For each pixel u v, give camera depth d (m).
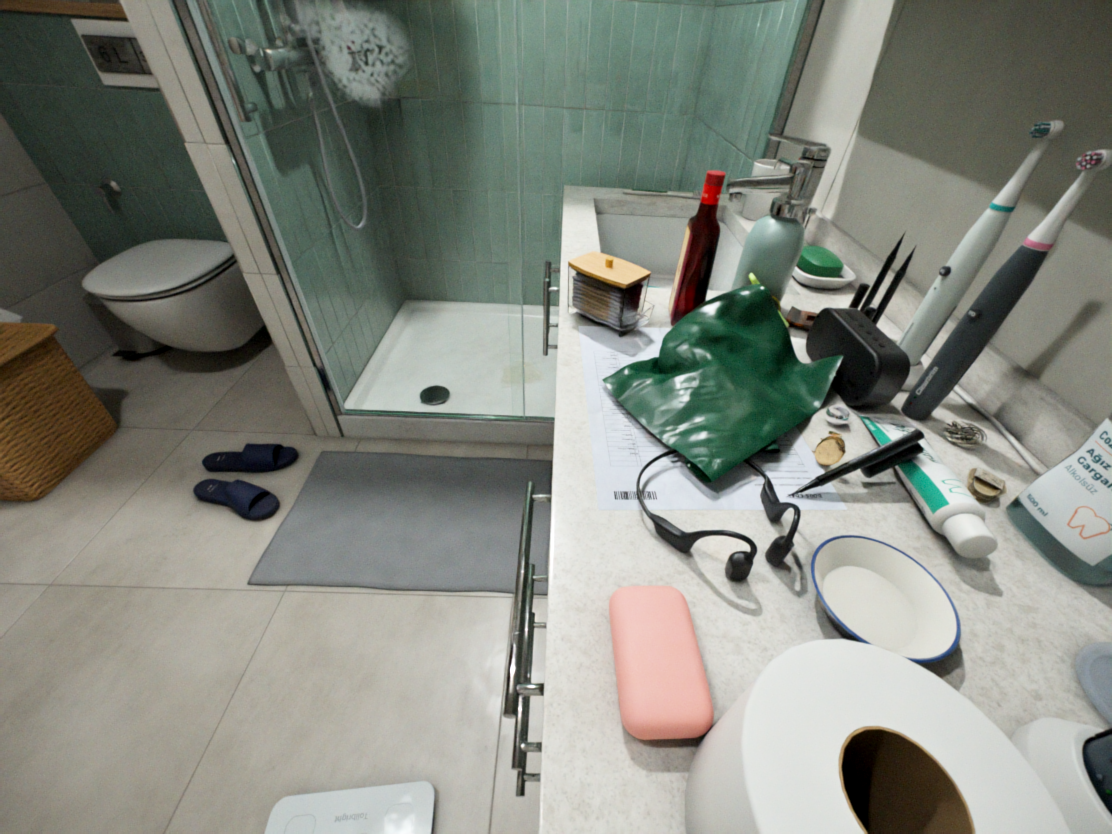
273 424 1.665
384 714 0.999
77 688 1.007
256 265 1.209
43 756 0.916
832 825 0.151
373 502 1.419
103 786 0.886
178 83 0.948
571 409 0.459
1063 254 0.434
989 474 0.413
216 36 0.860
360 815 0.849
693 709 0.241
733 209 1.000
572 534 0.348
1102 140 0.406
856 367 0.469
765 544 0.350
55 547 1.258
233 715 0.984
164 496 1.403
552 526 0.352
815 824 0.151
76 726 0.955
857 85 0.752
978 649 0.297
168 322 1.546
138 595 1.169
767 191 0.785
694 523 0.361
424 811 0.858
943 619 0.293
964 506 0.339
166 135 1.600
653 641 0.265
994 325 0.396
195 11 0.878
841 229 0.773
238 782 0.900
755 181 0.776
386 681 1.048
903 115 0.647
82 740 0.938
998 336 0.496
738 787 0.164
